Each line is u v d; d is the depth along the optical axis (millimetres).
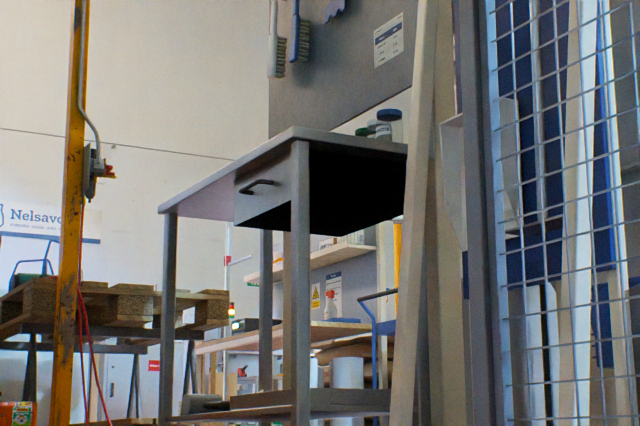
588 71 1979
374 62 2872
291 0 3395
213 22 15042
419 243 2394
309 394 2316
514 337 2928
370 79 2883
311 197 2485
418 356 2478
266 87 15264
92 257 13474
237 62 15107
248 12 15367
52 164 13459
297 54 3188
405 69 2725
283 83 3385
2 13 13537
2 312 4340
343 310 6638
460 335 2589
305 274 2370
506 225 2263
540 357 2923
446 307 2585
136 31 14415
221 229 14452
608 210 2017
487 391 1584
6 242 12980
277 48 3353
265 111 15175
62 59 13808
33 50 13640
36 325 4088
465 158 1694
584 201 1908
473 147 1678
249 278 7453
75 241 3907
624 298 1377
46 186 13364
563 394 1825
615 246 2008
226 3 15212
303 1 3314
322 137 2451
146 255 13839
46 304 3909
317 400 2375
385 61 2820
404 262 2382
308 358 2331
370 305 6351
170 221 3167
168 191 14174
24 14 13678
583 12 2004
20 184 13207
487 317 1609
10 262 12956
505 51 2354
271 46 3351
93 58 14025
